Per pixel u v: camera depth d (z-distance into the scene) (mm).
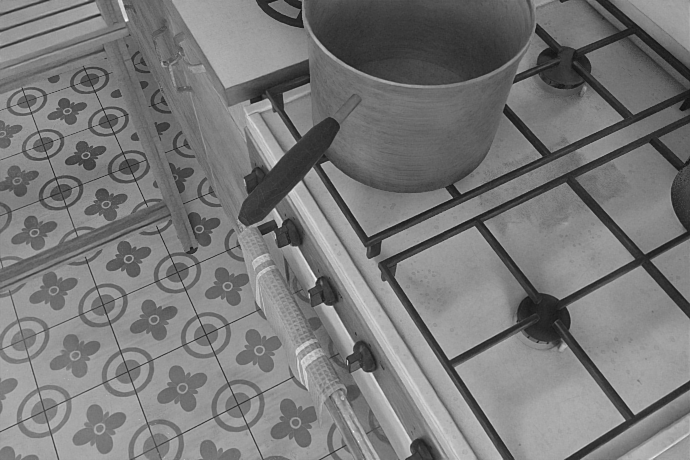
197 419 1443
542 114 817
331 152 696
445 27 747
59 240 1695
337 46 741
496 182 707
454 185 754
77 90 1993
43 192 1779
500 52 693
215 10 873
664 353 643
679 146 791
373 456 731
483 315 663
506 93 628
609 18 909
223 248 1688
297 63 819
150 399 1466
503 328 655
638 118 765
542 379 626
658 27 842
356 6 716
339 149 676
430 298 673
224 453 1403
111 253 1675
